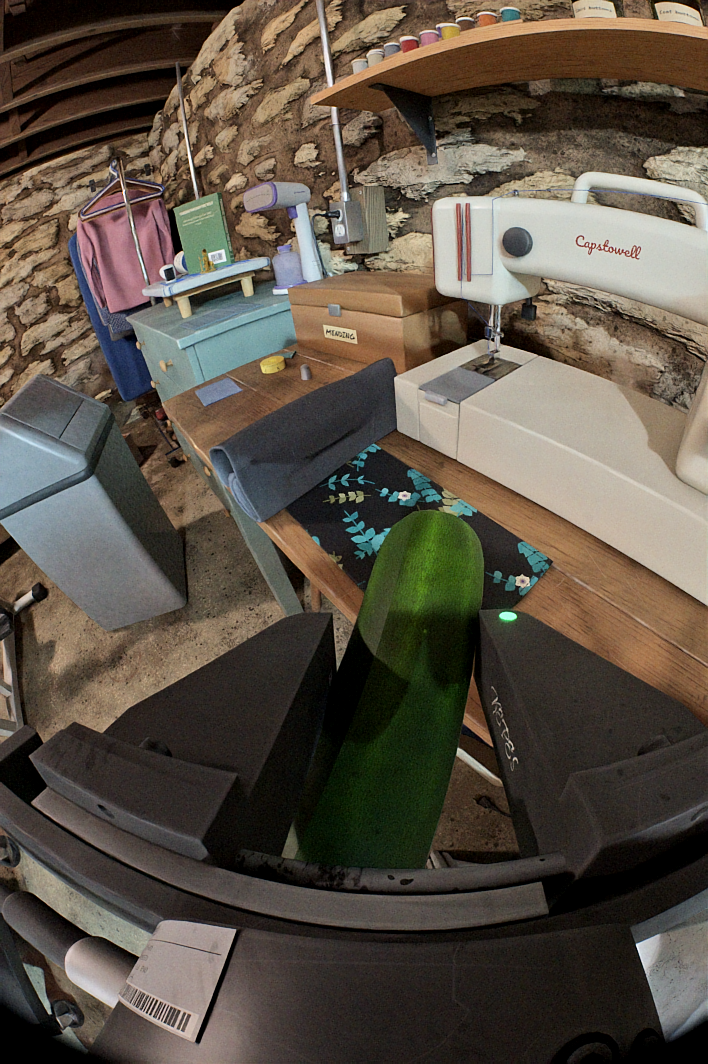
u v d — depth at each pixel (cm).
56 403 73.7
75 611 110.6
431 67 27.3
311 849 5.5
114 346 178.3
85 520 77.3
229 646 100.4
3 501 62.5
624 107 23.1
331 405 34.0
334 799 6.6
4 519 64.8
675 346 42.2
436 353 58.6
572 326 55.1
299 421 31.7
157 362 105.2
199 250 78.3
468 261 27.3
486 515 31.5
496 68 25.2
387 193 67.6
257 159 87.8
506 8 14.9
